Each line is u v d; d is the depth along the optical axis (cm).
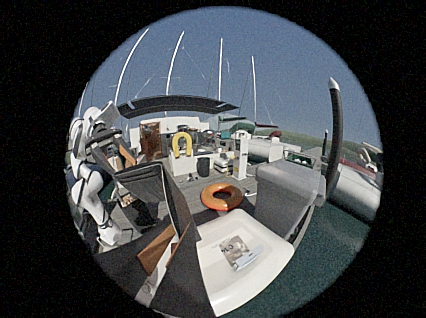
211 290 16.0
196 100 247.3
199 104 292.1
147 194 15.5
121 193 141.7
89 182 13.7
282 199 56.1
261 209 73.7
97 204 17.1
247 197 175.2
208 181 232.2
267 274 22.2
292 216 50.1
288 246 34.3
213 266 27.4
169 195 10.2
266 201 68.1
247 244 38.5
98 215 15.2
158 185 14.4
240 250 35.5
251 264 27.7
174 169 243.6
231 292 15.4
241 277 22.0
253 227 49.0
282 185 53.4
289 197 51.5
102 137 9.5
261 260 28.8
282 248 32.8
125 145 14.3
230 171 274.3
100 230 14.1
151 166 11.1
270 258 29.0
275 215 62.3
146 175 11.7
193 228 7.6
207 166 245.2
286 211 54.1
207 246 37.4
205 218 126.7
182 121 469.1
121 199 70.0
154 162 11.2
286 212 54.1
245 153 227.9
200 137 511.6
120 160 130.0
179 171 253.4
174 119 440.8
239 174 236.7
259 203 74.6
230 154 338.9
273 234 44.2
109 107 9.9
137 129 340.2
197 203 156.7
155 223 102.6
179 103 257.3
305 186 42.1
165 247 5.5
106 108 9.0
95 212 13.8
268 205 67.0
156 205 137.6
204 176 250.7
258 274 22.5
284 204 55.1
